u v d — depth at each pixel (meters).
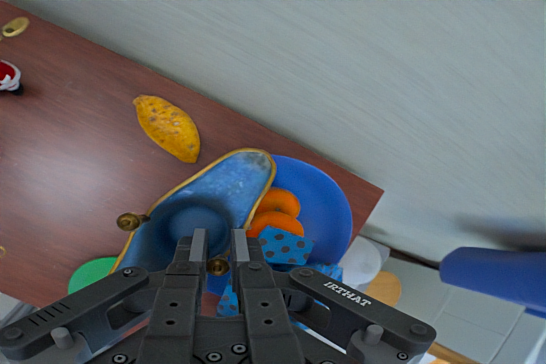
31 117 0.343
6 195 0.331
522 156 0.261
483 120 0.240
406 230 0.892
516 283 0.408
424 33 0.179
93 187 0.368
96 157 0.370
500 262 0.454
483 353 0.861
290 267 0.360
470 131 0.266
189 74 0.410
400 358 0.084
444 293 1.164
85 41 0.363
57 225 0.352
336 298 0.107
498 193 0.365
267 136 0.445
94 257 0.366
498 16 0.139
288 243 0.346
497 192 0.363
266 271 0.123
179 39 0.319
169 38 0.325
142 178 0.389
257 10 0.223
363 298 0.108
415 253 1.374
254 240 0.159
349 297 0.108
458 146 0.302
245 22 0.245
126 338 0.081
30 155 0.343
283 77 0.319
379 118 0.321
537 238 0.456
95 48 0.368
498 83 0.191
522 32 0.141
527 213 0.380
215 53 0.322
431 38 0.181
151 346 0.070
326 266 0.373
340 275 0.440
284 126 0.467
